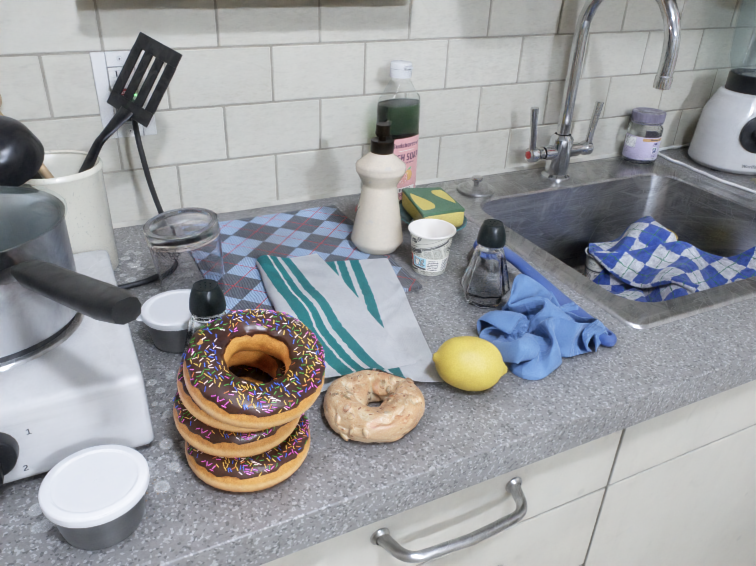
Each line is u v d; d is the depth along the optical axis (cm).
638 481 81.4
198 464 50.7
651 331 75.0
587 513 79.2
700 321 77.4
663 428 77.9
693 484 89.3
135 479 47.1
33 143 62.1
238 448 49.0
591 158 131.6
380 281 82.0
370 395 61.0
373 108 104.7
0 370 52.1
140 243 90.3
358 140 106.2
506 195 111.3
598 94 124.9
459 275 85.4
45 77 82.1
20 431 49.4
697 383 68.3
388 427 55.5
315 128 101.8
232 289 79.1
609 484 78.9
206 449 49.2
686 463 85.3
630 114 131.3
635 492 82.5
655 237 114.6
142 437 53.9
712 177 123.5
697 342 73.3
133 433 53.5
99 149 76.5
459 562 71.1
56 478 46.9
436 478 55.4
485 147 118.5
